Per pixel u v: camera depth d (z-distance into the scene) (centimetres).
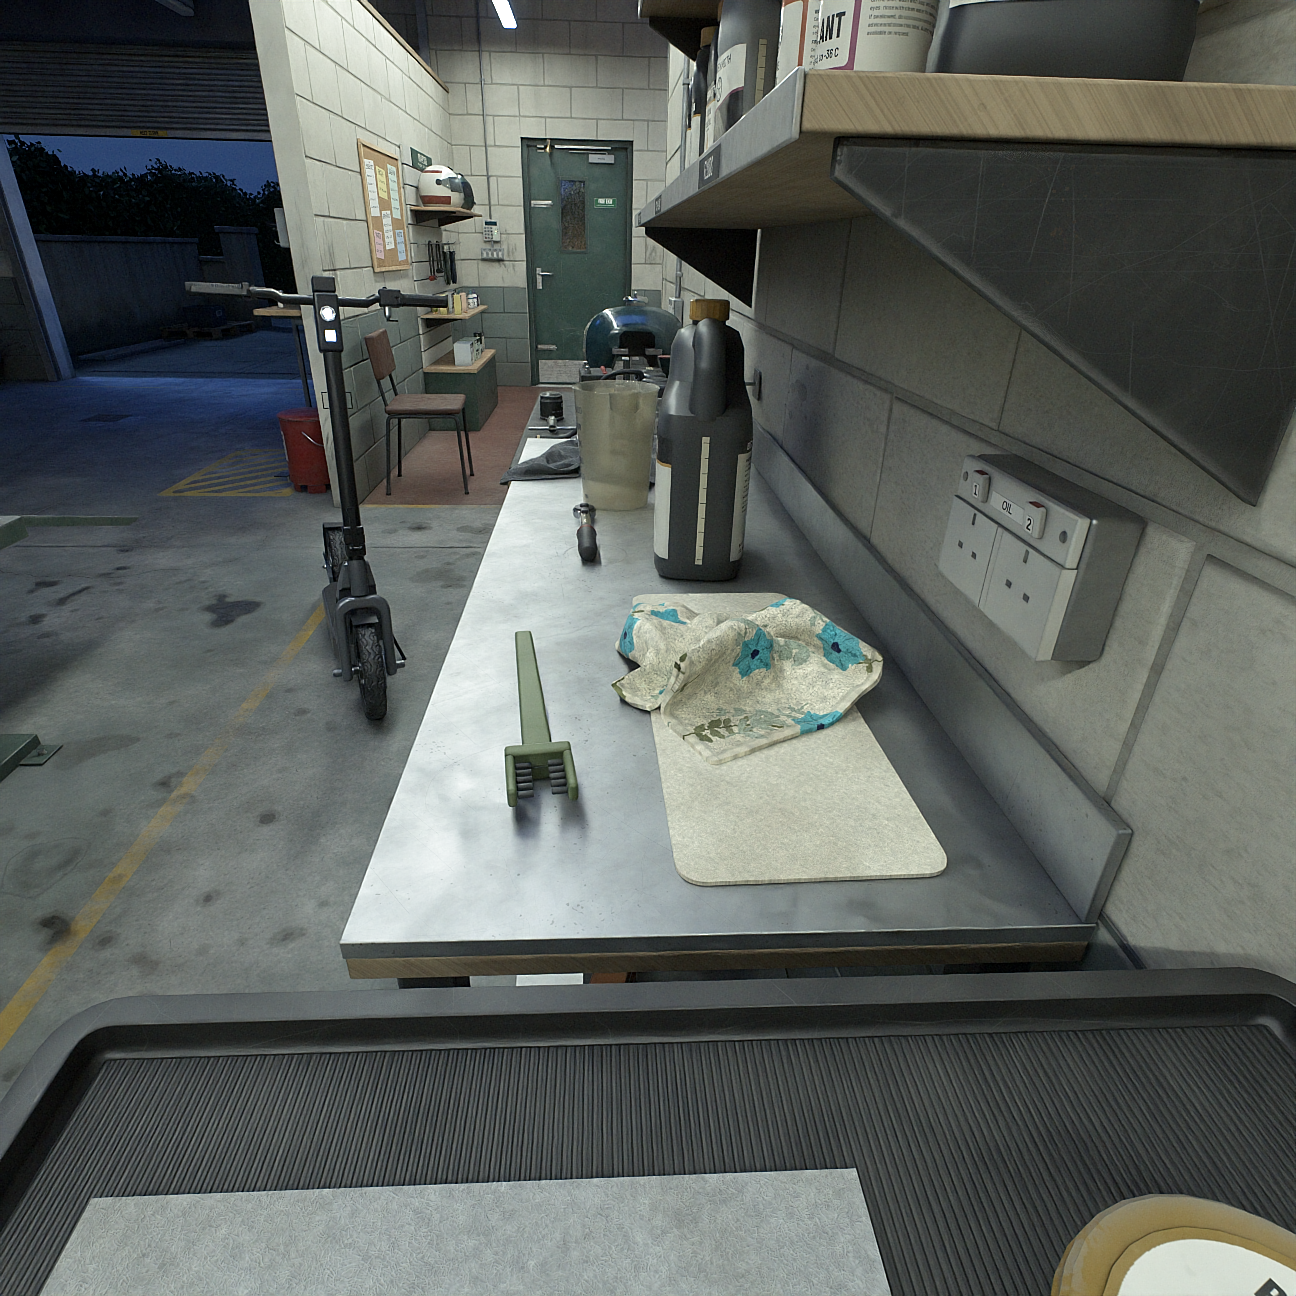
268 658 259.4
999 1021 28.8
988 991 28.6
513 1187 23.2
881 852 49.7
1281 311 30.2
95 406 639.5
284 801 193.4
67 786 196.9
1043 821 49.1
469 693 67.1
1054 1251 22.3
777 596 86.4
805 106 26.0
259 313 367.2
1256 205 28.4
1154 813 41.0
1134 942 42.6
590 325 212.6
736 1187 23.3
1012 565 47.4
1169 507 40.1
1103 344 30.5
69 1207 22.8
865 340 85.3
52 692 237.3
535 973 44.9
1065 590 43.0
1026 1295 21.3
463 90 660.3
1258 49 34.4
